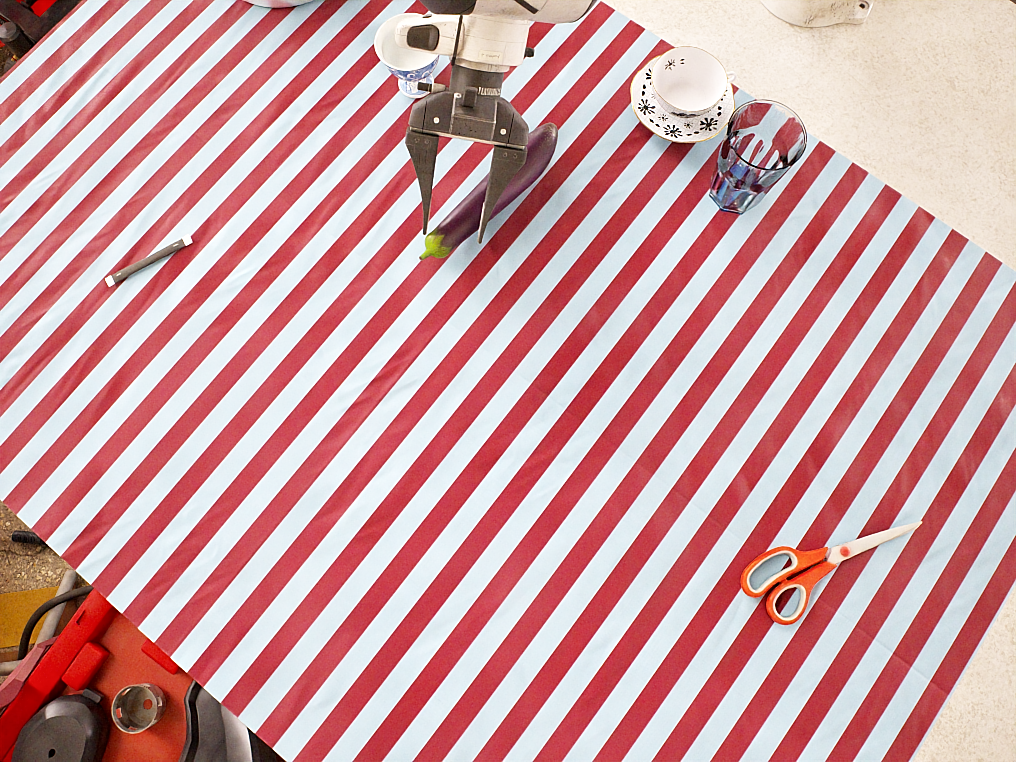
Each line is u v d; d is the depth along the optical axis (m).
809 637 0.798
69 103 0.957
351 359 0.873
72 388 0.865
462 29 0.725
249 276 0.898
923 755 0.768
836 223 0.914
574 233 0.910
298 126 0.947
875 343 0.877
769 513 0.830
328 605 0.806
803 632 0.799
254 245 0.907
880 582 0.811
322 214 0.917
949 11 0.992
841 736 0.773
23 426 0.854
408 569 0.816
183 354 0.874
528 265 0.900
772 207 0.919
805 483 0.837
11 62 1.581
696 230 0.911
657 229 0.912
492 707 0.782
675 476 0.840
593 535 0.824
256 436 0.851
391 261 0.902
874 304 0.888
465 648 0.796
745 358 0.872
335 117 0.949
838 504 0.832
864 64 0.970
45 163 0.936
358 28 0.982
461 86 0.770
